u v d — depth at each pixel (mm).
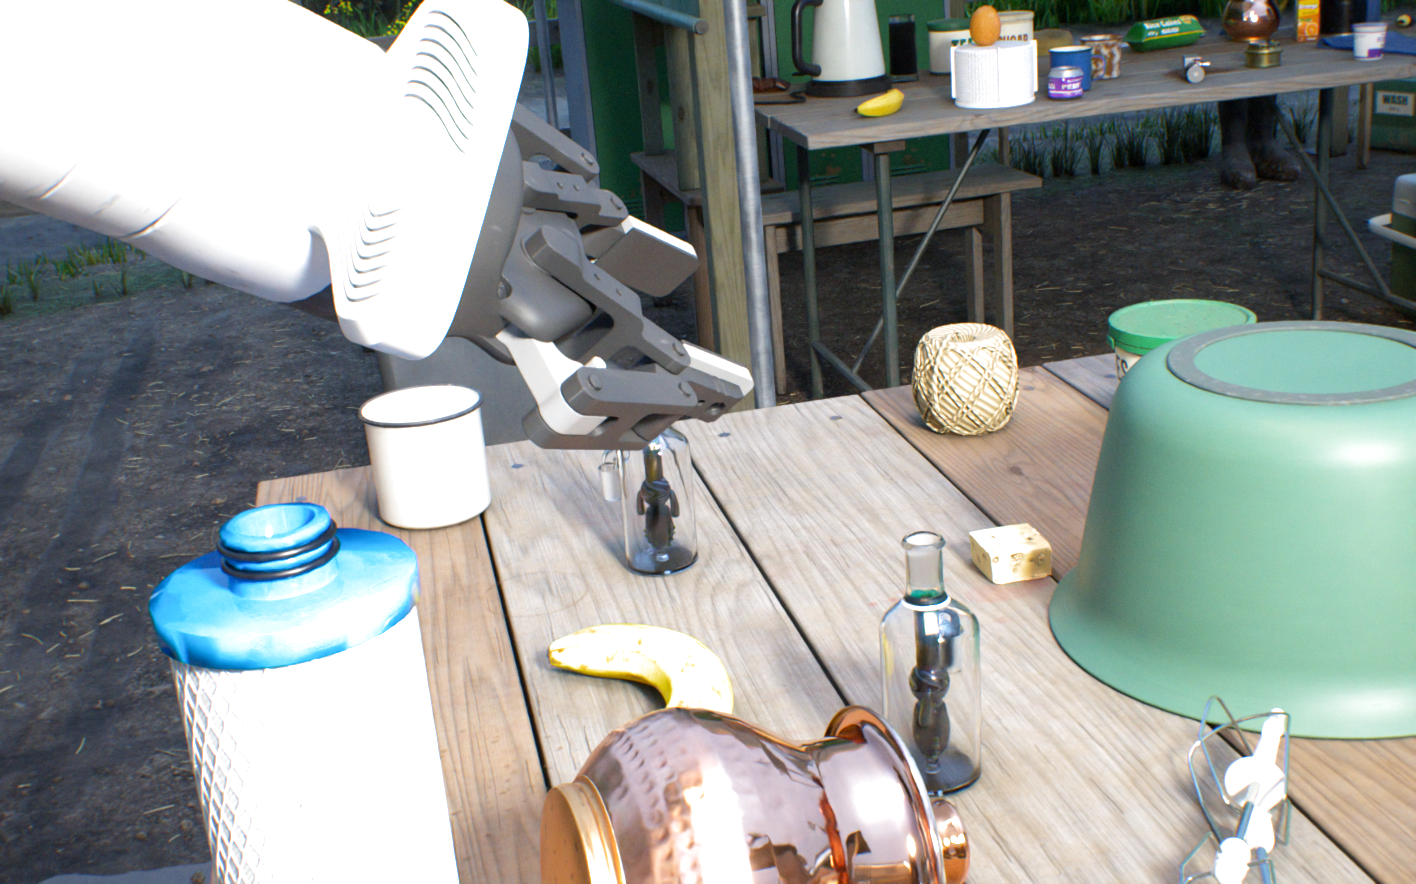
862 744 612
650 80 4676
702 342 4306
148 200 390
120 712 2680
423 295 391
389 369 3035
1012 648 899
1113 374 1336
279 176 401
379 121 404
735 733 582
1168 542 822
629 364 4325
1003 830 735
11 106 357
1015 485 1125
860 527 1077
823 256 5309
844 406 1315
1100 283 4714
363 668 443
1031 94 3129
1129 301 4511
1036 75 3152
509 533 1117
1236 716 800
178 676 448
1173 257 4929
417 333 394
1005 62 3075
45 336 5142
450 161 390
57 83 359
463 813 785
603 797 571
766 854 548
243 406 4255
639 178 5213
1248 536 793
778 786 567
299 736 438
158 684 2766
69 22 358
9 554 3391
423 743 468
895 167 5390
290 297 437
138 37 370
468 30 391
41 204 386
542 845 619
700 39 3339
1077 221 5485
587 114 5116
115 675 2813
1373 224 4146
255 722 437
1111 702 835
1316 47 3534
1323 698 789
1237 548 796
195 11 384
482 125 395
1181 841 716
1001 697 849
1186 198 5688
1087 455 1168
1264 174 5905
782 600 987
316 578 449
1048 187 6054
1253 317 1191
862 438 1240
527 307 470
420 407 1180
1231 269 4739
